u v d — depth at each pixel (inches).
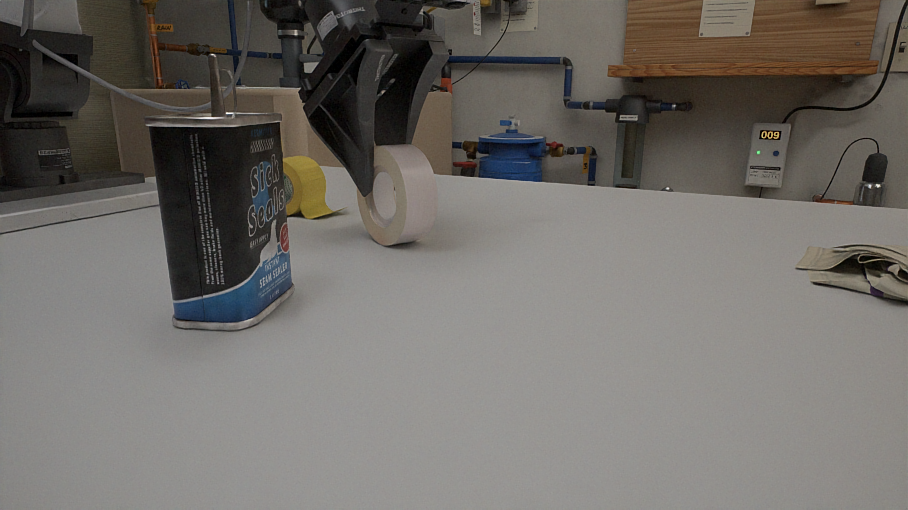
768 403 9.06
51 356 10.50
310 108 18.05
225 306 11.57
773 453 7.78
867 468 7.48
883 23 54.75
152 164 55.43
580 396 9.23
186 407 8.83
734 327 12.05
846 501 6.87
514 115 69.53
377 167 18.22
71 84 22.88
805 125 59.66
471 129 77.88
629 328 11.96
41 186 22.97
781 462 7.59
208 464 7.47
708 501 6.85
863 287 14.12
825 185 60.08
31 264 16.13
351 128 18.01
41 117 23.04
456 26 75.39
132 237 19.24
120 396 9.13
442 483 7.14
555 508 6.72
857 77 56.66
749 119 61.95
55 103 22.66
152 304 13.13
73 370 9.98
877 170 54.26
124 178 25.86
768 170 60.63
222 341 11.19
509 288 14.40
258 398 9.10
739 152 63.16
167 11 100.21
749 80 61.09
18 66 21.21
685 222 22.14
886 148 56.91
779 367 10.27
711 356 10.69
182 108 20.85
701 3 61.00
